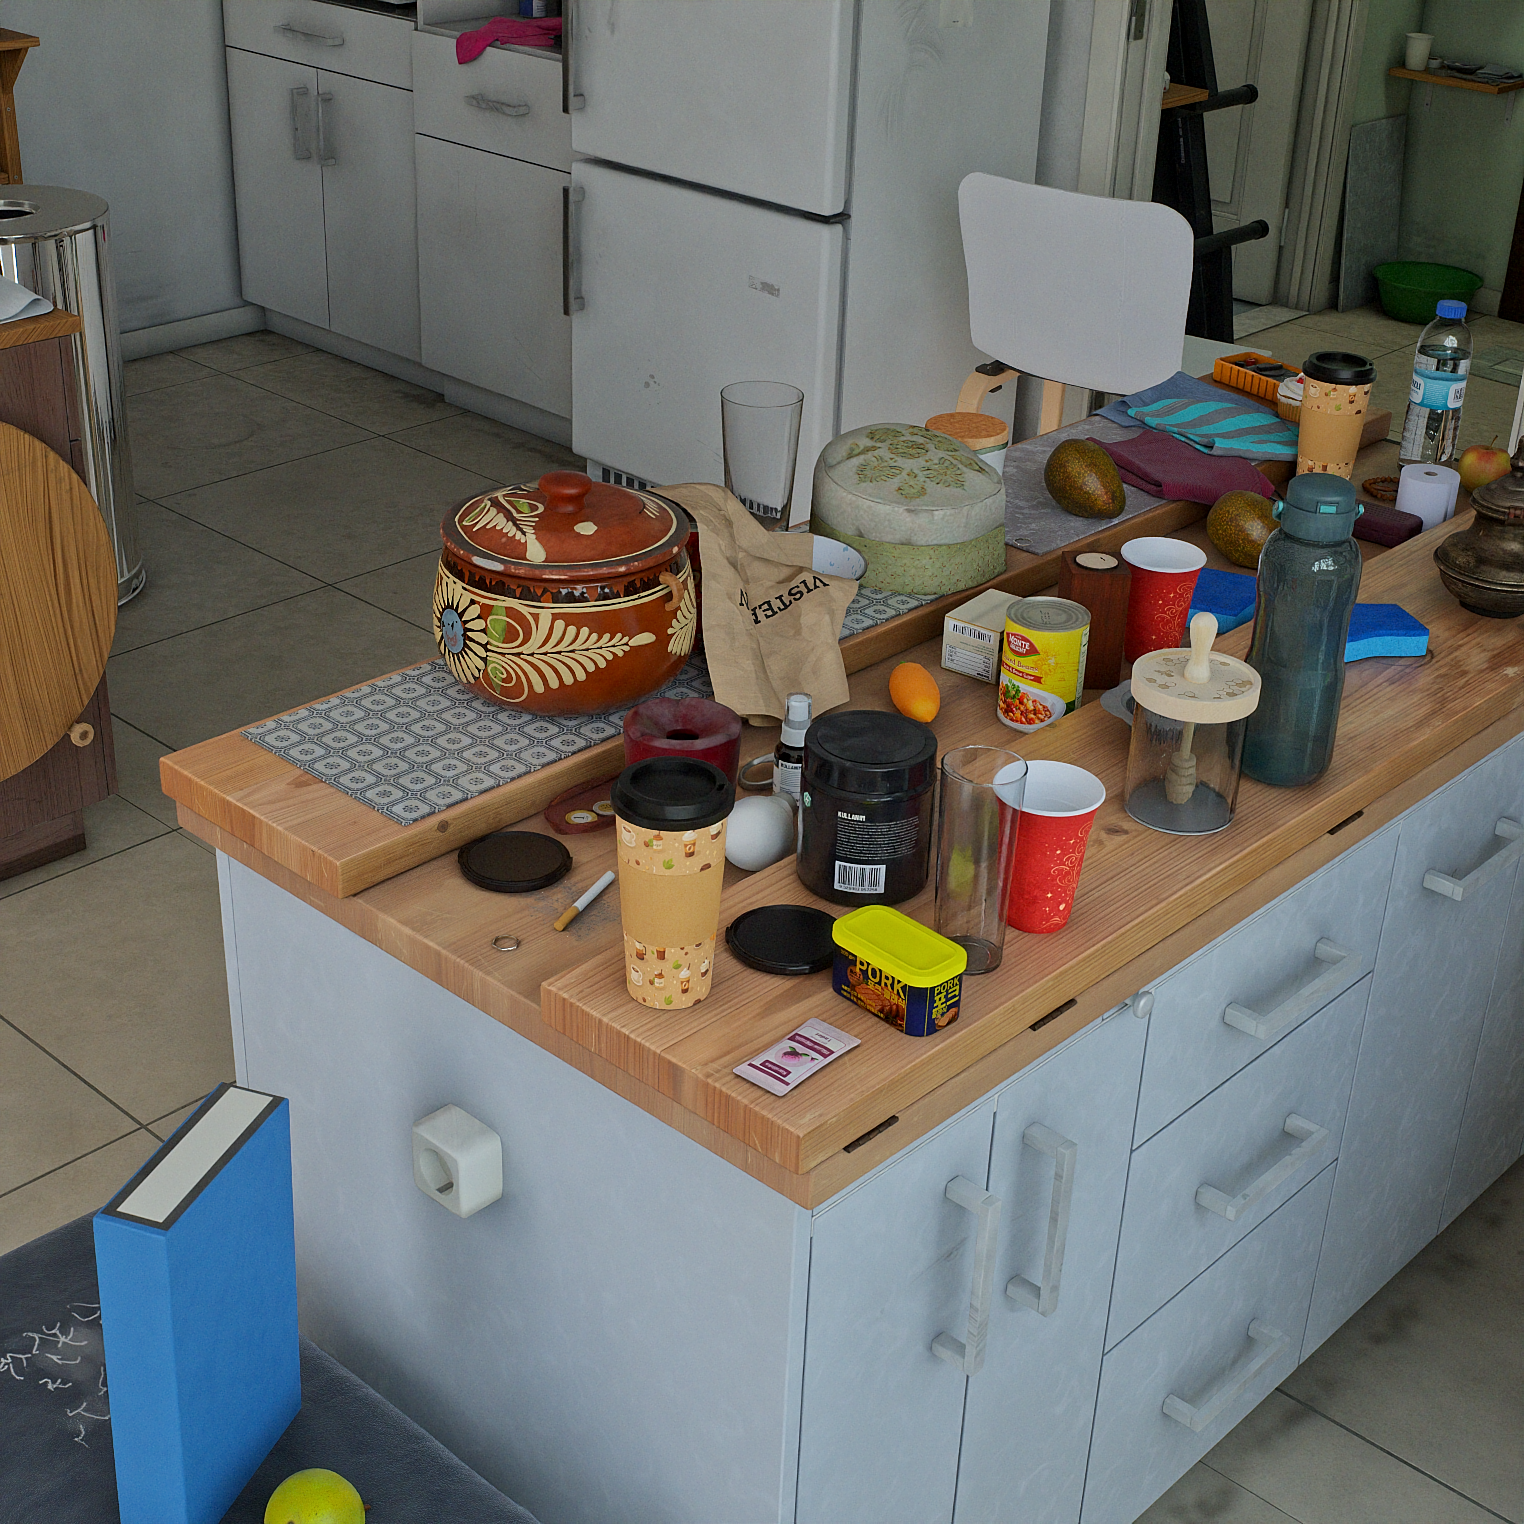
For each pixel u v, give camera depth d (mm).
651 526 1903
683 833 1462
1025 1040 1591
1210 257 5104
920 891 1680
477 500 1959
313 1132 1917
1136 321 3880
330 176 5216
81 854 3343
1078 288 3896
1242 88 5078
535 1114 1671
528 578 1843
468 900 1720
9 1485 1652
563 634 1846
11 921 3170
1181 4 4959
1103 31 4304
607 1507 1780
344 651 4008
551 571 1833
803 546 2178
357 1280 1947
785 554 2133
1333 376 2476
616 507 1918
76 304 3859
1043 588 2298
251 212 5476
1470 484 2588
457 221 4909
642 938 1509
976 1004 1554
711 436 4395
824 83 3921
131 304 5404
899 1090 1485
